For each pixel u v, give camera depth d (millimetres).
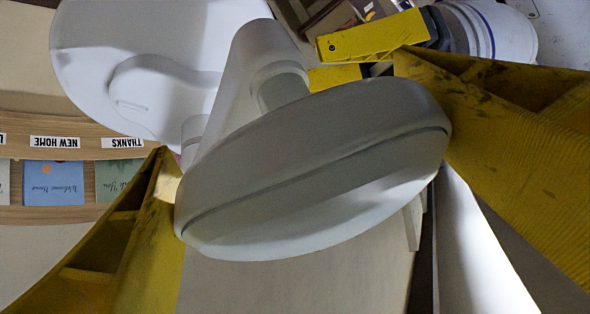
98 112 213
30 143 377
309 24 1201
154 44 162
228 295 338
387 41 102
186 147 149
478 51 68
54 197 365
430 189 1277
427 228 764
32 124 399
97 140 434
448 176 1389
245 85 68
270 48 64
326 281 396
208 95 155
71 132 422
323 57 125
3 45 514
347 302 333
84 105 212
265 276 389
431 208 958
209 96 155
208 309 306
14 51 519
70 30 171
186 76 159
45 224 335
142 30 158
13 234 307
